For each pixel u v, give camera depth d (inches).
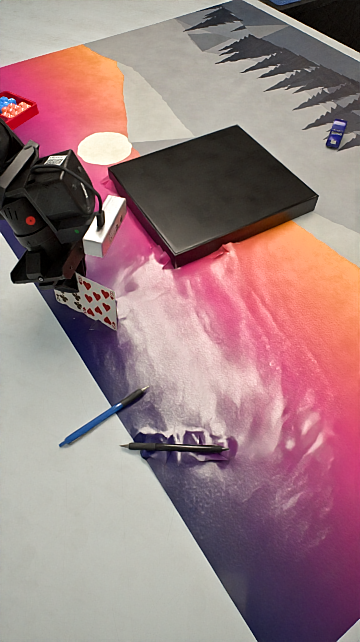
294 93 42.27
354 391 24.22
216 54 46.86
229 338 26.21
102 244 20.47
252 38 49.03
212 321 26.93
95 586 18.96
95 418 22.97
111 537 20.07
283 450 22.33
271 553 19.66
